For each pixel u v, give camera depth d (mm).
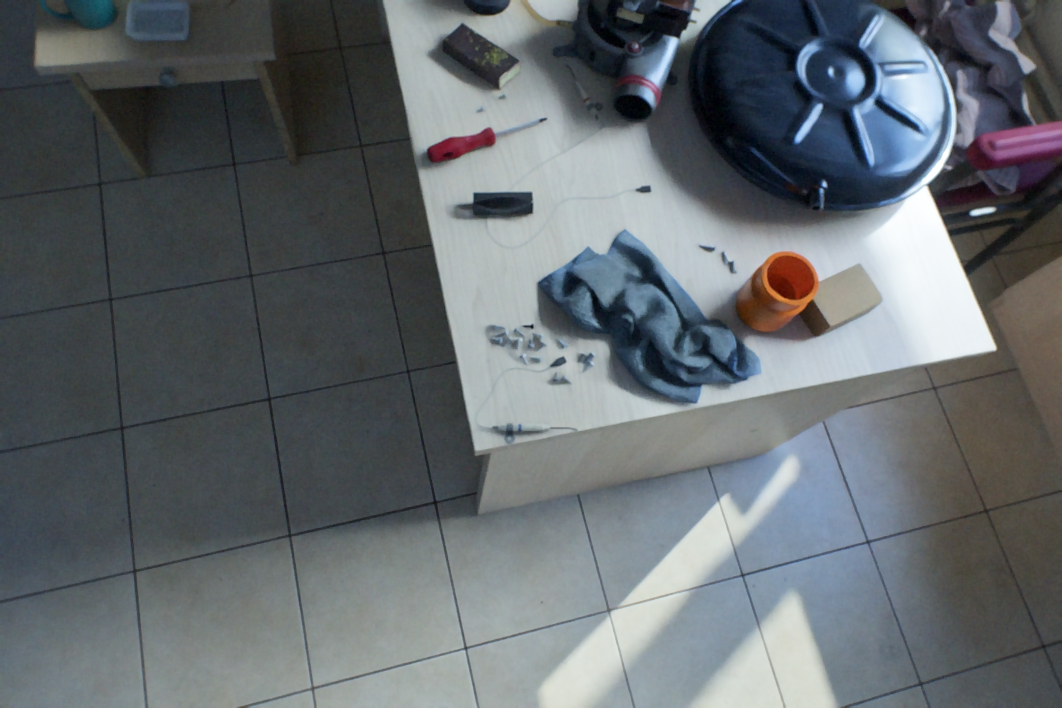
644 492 1695
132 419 1636
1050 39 1987
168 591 1533
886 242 1083
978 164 1263
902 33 1107
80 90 1525
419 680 1525
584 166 1074
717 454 1572
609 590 1619
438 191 1038
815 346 1018
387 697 1509
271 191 1845
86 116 1861
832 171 1018
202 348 1702
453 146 1029
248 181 1847
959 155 1447
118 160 1831
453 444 1687
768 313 965
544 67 1123
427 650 1545
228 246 1787
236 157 1865
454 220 1026
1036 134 1260
